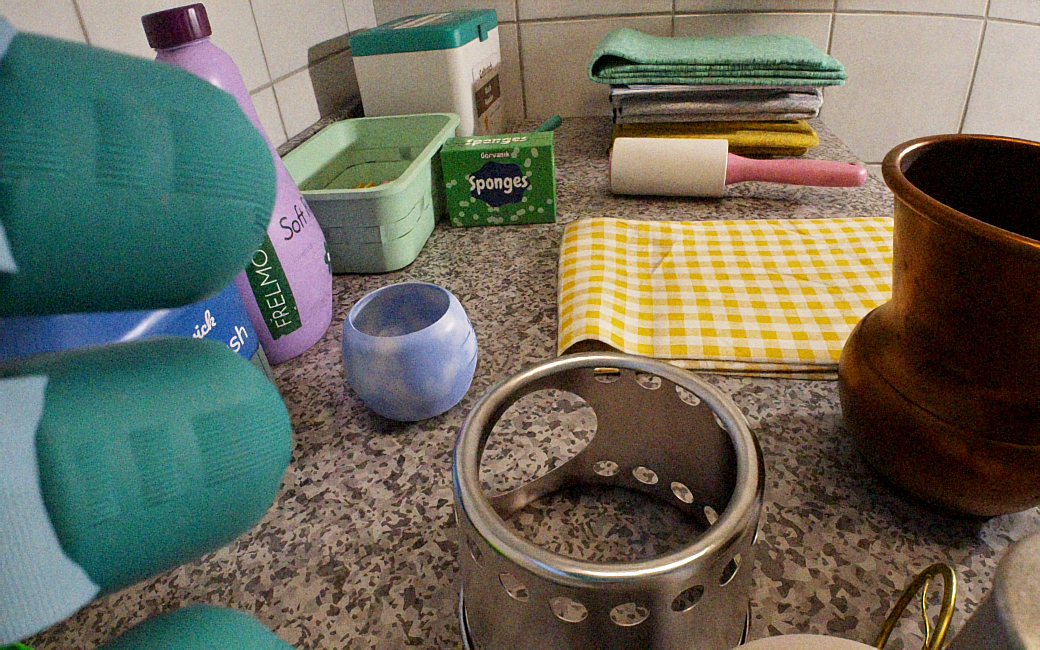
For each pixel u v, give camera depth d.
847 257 0.407
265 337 0.343
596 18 0.713
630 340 0.340
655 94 0.588
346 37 0.672
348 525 0.259
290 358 0.368
